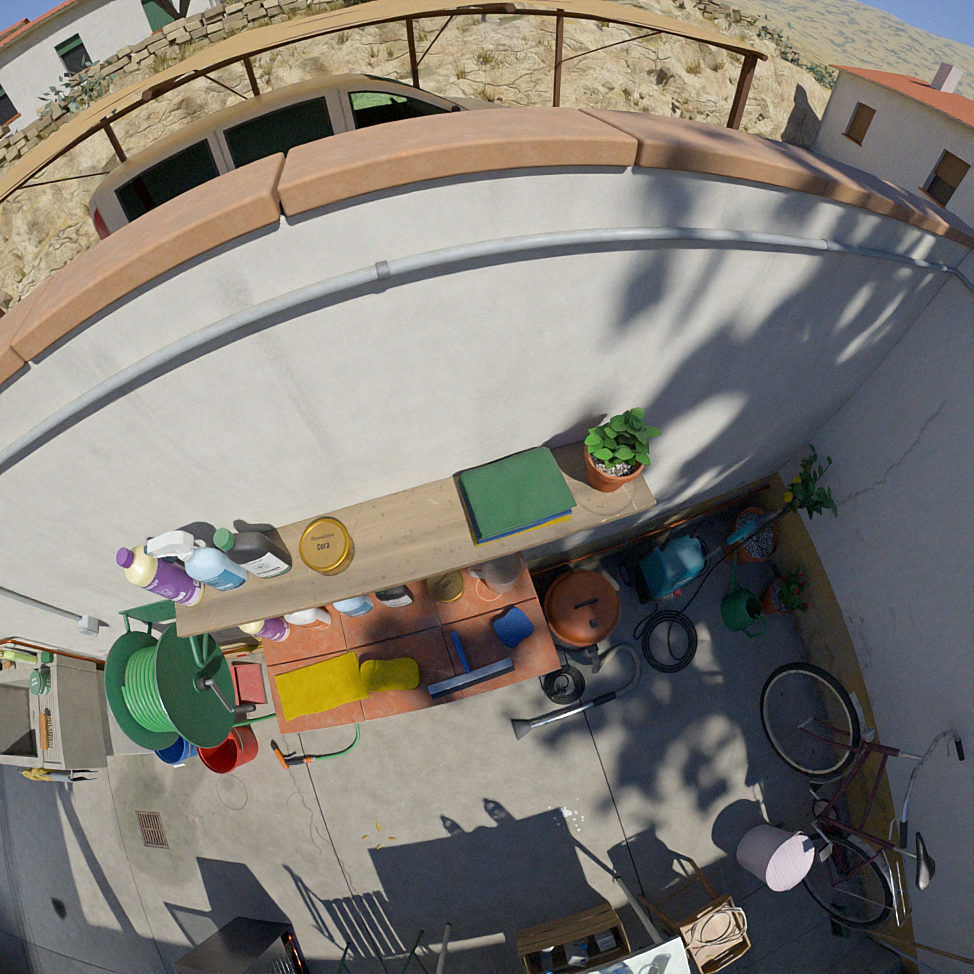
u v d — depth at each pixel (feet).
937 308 2.347
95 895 3.610
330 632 3.936
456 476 3.006
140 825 4.715
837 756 4.914
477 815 5.312
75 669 4.035
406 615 4.004
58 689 3.526
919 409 3.035
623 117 1.243
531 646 3.832
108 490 1.832
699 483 5.098
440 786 5.552
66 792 4.700
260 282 1.269
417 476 2.881
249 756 5.398
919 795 2.838
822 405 4.081
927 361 2.726
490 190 1.229
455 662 3.791
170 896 4.044
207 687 3.282
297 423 2.030
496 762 5.716
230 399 1.708
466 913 4.444
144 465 1.812
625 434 2.401
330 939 4.069
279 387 1.771
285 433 2.062
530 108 1.263
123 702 2.755
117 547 2.347
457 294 1.643
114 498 1.912
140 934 3.398
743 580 6.771
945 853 2.019
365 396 2.033
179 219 0.967
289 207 1.028
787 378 3.155
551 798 5.393
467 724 6.013
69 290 0.897
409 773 5.655
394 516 2.890
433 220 1.290
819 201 1.368
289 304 1.335
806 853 3.509
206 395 1.624
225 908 4.133
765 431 4.203
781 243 1.571
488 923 4.336
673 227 1.479
